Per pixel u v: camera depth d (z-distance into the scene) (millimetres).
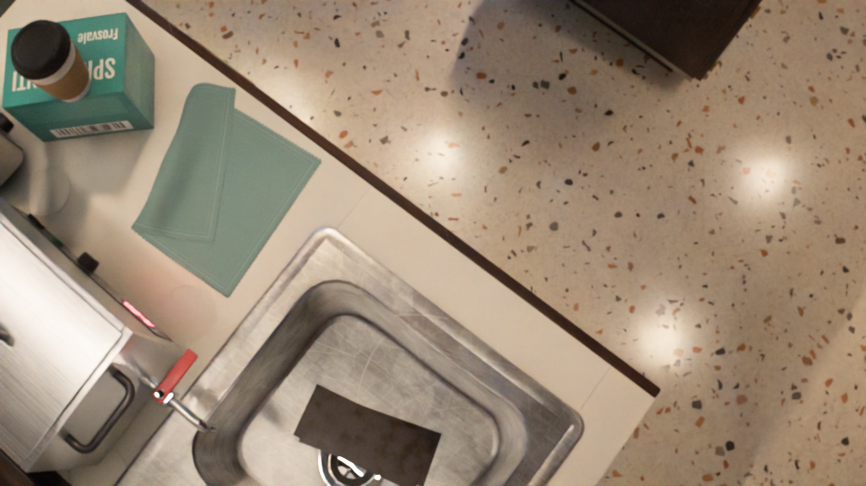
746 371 1861
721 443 1823
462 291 976
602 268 1907
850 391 1856
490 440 1084
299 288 969
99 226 981
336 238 982
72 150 1002
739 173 1968
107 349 749
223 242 981
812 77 2033
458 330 961
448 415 1090
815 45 2055
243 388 982
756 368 1863
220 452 1011
